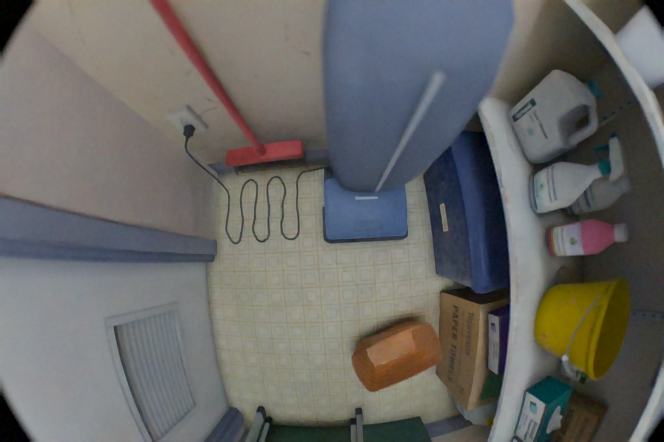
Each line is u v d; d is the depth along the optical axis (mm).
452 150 570
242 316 818
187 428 429
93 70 198
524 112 381
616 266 264
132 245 401
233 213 883
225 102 387
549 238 387
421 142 316
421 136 300
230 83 411
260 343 801
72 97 176
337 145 354
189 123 495
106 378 238
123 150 371
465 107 226
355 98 227
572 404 237
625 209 238
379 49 165
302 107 551
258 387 767
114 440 155
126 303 387
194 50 239
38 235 136
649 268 151
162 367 454
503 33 129
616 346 172
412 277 839
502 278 515
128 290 405
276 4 237
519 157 431
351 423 698
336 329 811
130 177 406
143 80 305
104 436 136
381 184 518
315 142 760
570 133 302
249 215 881
